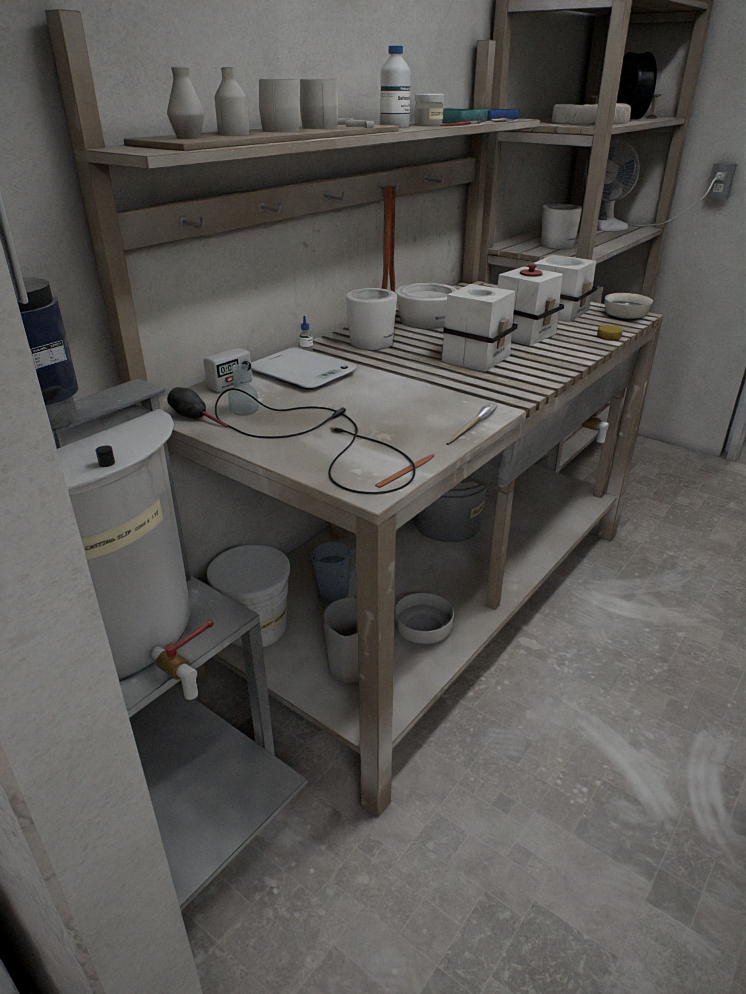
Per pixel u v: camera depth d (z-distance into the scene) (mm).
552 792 1598
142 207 1354
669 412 3053
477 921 1354
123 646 1183
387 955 1302
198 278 1547
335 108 1482
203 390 1573
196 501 1759
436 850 1478
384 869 1443
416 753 1689
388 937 1329
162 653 1204
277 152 1321
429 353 1785
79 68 1151
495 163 2259
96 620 607
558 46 2455
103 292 1349
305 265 1801
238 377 1580
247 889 1407
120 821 715
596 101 2357
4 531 512
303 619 1837
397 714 1564
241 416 1453
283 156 1629
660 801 1579
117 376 1462
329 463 1278
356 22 1676
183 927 872
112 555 1096
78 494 1018
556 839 1500
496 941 1323
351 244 1917
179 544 1283
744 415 2866
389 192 1844
